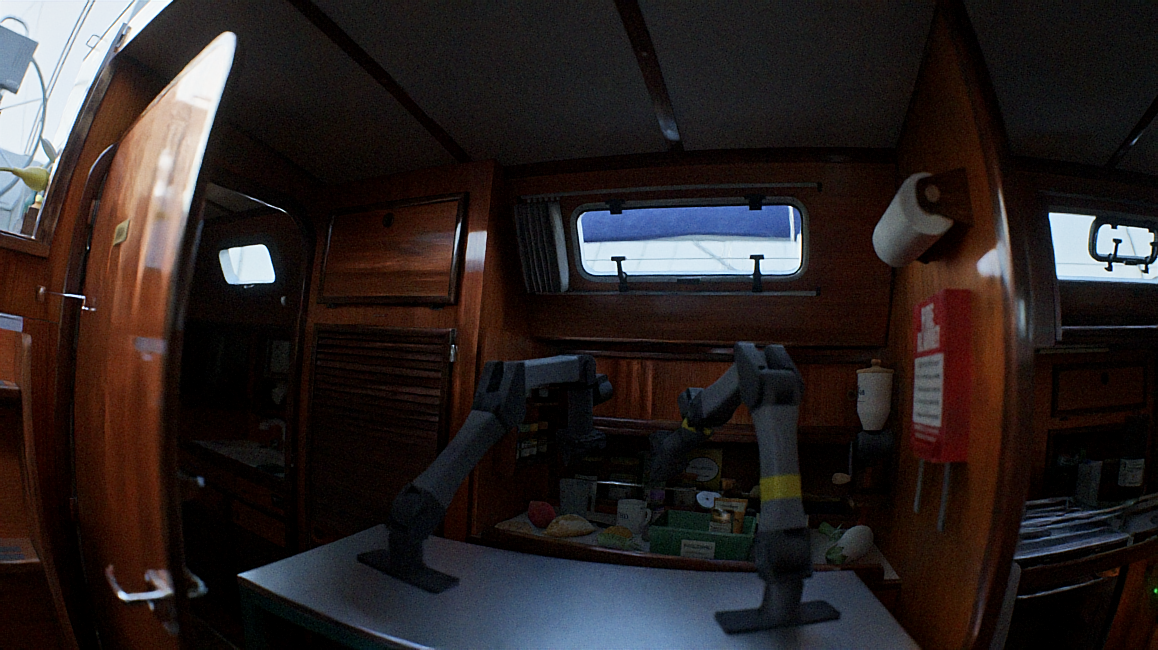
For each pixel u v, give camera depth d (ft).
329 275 4.843
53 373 2.378
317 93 3.551
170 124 1.941
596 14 2.657
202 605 5.595
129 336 1.769
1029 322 1.517
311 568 2.412
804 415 4.413
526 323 5.017
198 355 9.267
